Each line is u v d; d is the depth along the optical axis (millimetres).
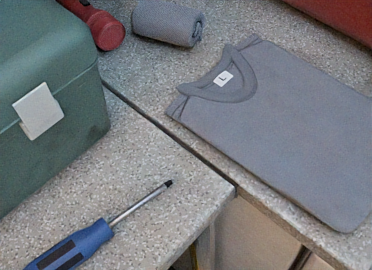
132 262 422
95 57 403
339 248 424
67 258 399
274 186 448
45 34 364
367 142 477
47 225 446
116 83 553
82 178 477
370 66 557
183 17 541
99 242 417
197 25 555
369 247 423
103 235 417
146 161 487
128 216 450
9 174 411
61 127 429
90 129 472
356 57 566
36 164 435
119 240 436
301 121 500
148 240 435
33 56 354
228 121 499
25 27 370
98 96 446
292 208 449
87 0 647
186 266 1101
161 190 448
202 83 538
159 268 421
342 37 588
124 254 427
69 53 371
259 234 557
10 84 345
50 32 366
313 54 571
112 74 561
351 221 421
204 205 455
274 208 451
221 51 579
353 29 542
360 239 428
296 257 543
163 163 485
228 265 784
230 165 481
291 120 501
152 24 549
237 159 468
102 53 583
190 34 539
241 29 601
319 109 507
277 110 510
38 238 439
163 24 545
